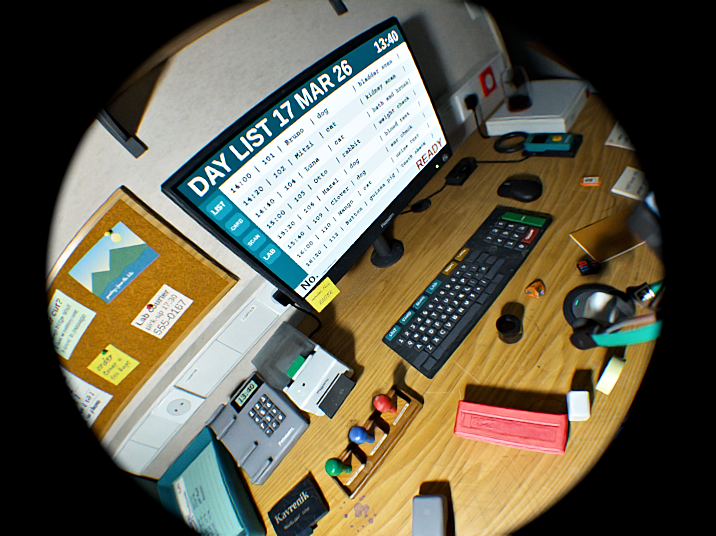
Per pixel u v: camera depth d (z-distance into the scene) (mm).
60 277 394
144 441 531
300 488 435
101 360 475
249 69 490
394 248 723
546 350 399
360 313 653
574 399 308
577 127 669
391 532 342
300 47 529
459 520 314
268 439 516
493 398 398
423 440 410
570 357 374
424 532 298
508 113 777
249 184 387
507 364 418
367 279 718
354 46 405
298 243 466
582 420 311
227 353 598
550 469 300
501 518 290
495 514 298
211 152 344
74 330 430
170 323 544
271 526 423
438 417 421
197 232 539
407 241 733
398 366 516
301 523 393
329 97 413
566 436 315
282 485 470
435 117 560
